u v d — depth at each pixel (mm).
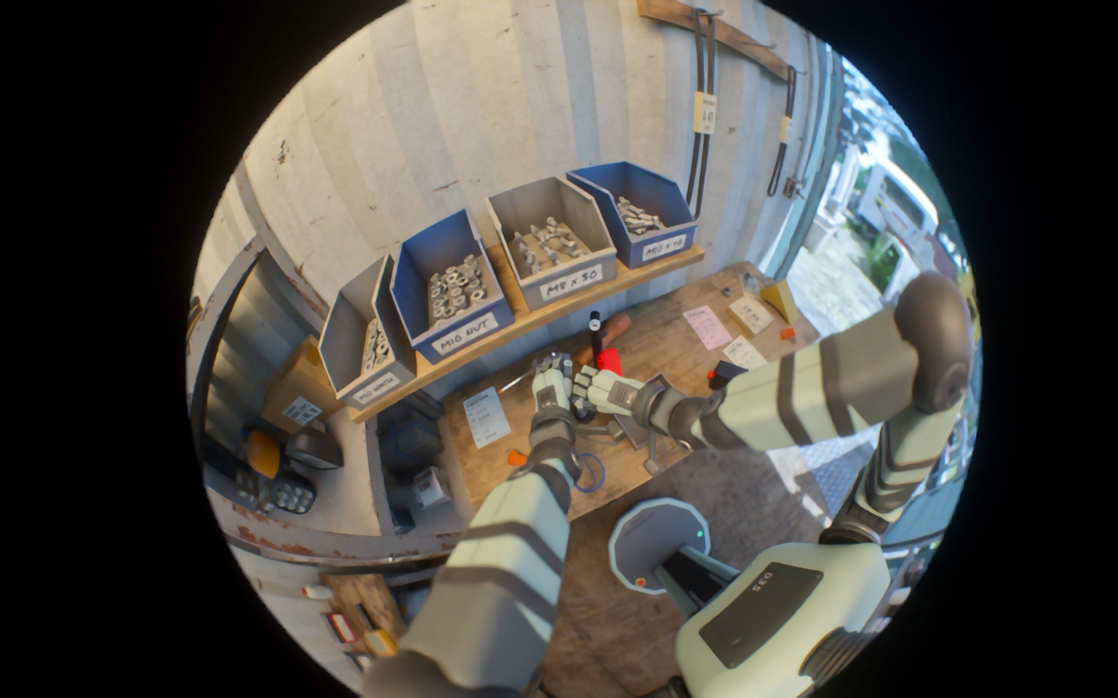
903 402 57
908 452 54
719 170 481
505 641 62
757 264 1008
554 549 150
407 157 214
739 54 146
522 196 345
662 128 335
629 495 1313
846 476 1045
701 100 233
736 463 1313
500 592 86
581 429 349
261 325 190
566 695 537
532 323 313
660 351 684
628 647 785
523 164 328
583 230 349
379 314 230
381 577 440
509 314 292
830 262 2277
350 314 297
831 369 109
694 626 191
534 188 342
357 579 391
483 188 347
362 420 273
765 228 807
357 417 263
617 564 930
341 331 264
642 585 856
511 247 393
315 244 215
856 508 138
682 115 312
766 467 1260
